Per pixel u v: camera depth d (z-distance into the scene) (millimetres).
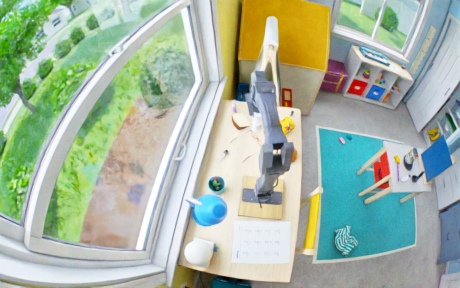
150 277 487
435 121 1557
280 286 1143
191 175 893
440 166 809
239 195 903
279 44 1485
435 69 1270
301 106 1974
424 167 1050
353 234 1310
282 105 1574
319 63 1479
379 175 1306
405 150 1201
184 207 806
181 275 847
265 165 520
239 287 947
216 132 1112
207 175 967
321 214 1463
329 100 2212
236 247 760
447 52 889
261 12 1400
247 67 1676
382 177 1278
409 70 1748
